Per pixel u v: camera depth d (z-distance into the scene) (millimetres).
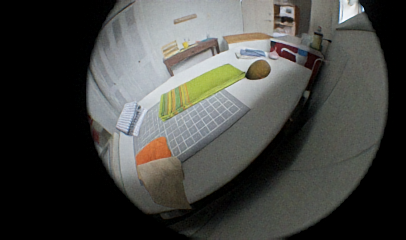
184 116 257
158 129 223
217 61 511
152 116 262
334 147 60
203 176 141
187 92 320
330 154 59
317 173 56
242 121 236
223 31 1688
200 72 443
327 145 80
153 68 1133
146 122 241
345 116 69
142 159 119
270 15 1305
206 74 387
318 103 292
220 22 1521
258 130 214
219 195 540
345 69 114
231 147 190
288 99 269
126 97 859
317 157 84
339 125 76
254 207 86
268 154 832
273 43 874
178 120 247
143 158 122
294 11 1525
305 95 296
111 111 531
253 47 1204
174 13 880
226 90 322
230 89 328
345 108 77
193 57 1575
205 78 368
